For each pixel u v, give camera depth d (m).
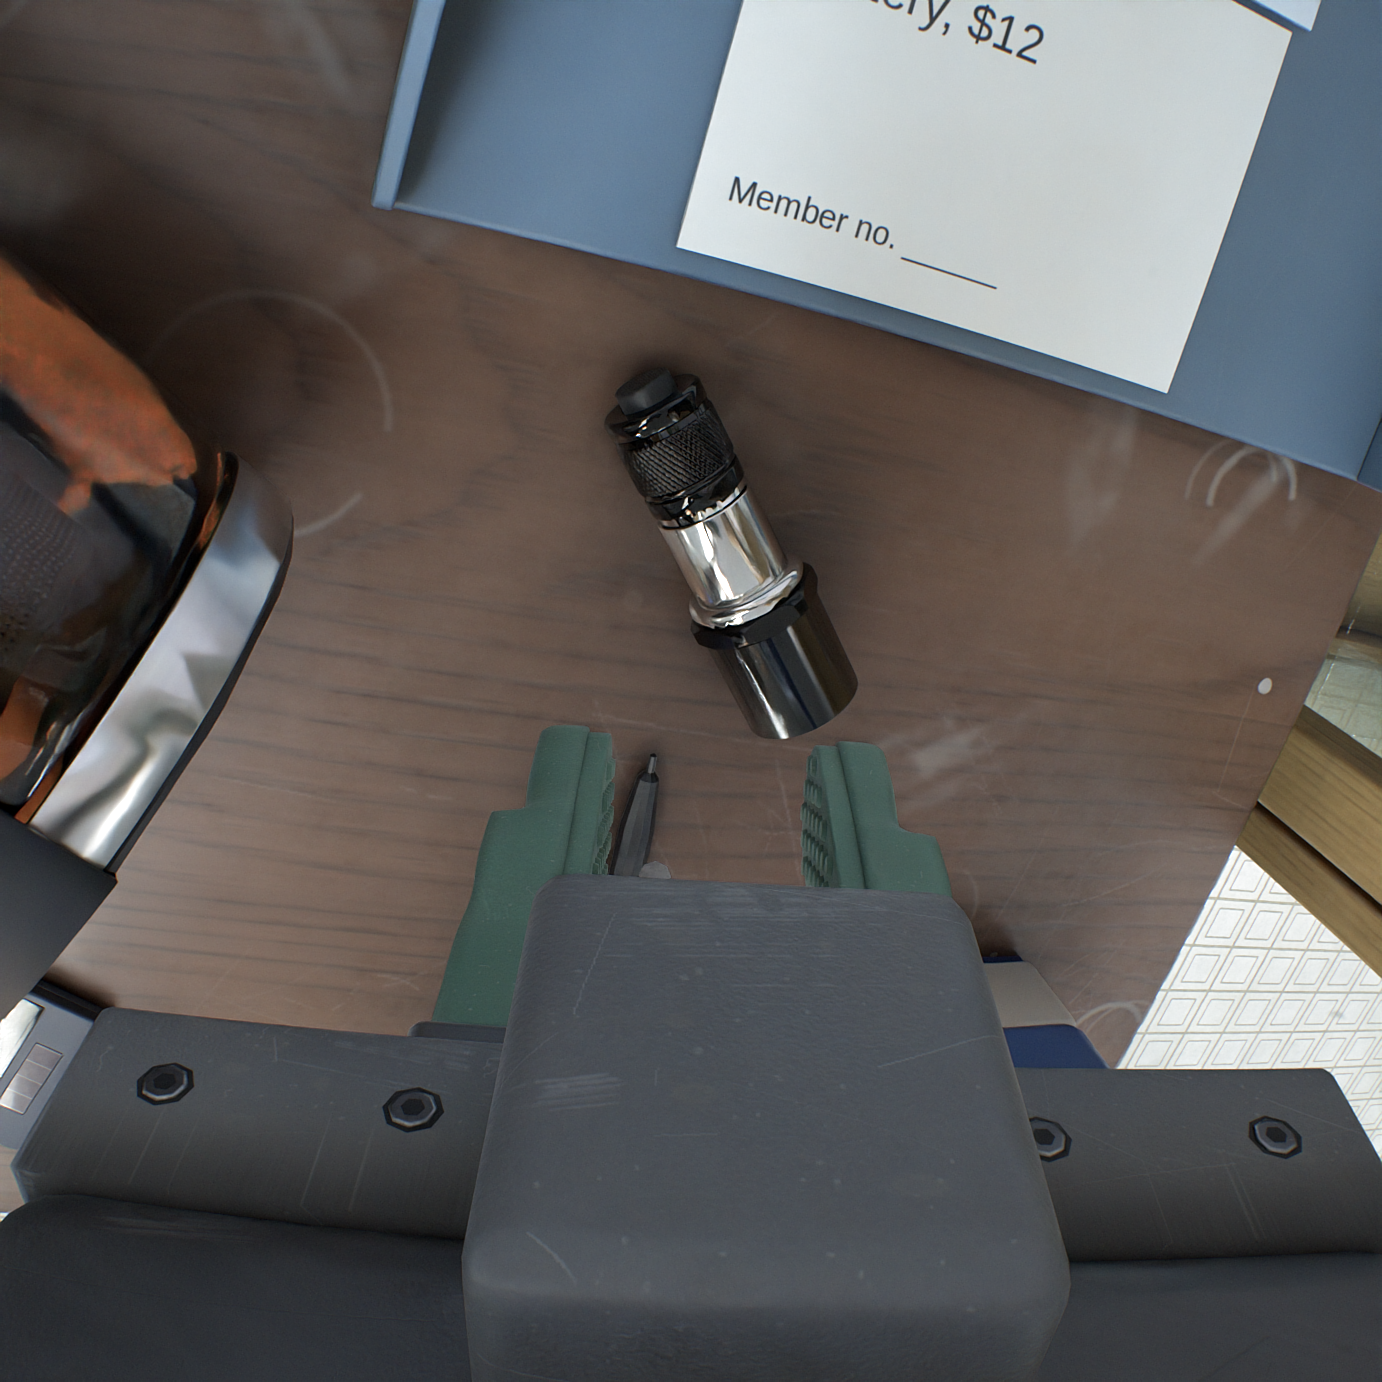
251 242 0.255
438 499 0.293
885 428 0.313
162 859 0.318
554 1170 0.061
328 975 0.348
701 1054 0.069
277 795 0.318
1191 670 0.377
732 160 0.267
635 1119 0.064
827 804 0.161
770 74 0.259
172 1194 0.082
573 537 0.306
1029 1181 0.062
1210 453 0.342
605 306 0.282
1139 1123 0.094
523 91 0.250
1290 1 0.277
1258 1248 0.083
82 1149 0.084
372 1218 0.083
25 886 0.163
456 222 0.264
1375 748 1.482
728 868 0.366
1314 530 0.364
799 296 0.287
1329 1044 1.763
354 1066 0.095
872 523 0.325
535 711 0.326
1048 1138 0.092
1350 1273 0.079
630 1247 0.057
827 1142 0.063
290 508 0.222
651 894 0.083
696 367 0.294
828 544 0.325
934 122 0.273
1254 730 0.396
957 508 0.329
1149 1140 0.092
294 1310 0.073
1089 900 0.412
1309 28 0.282
